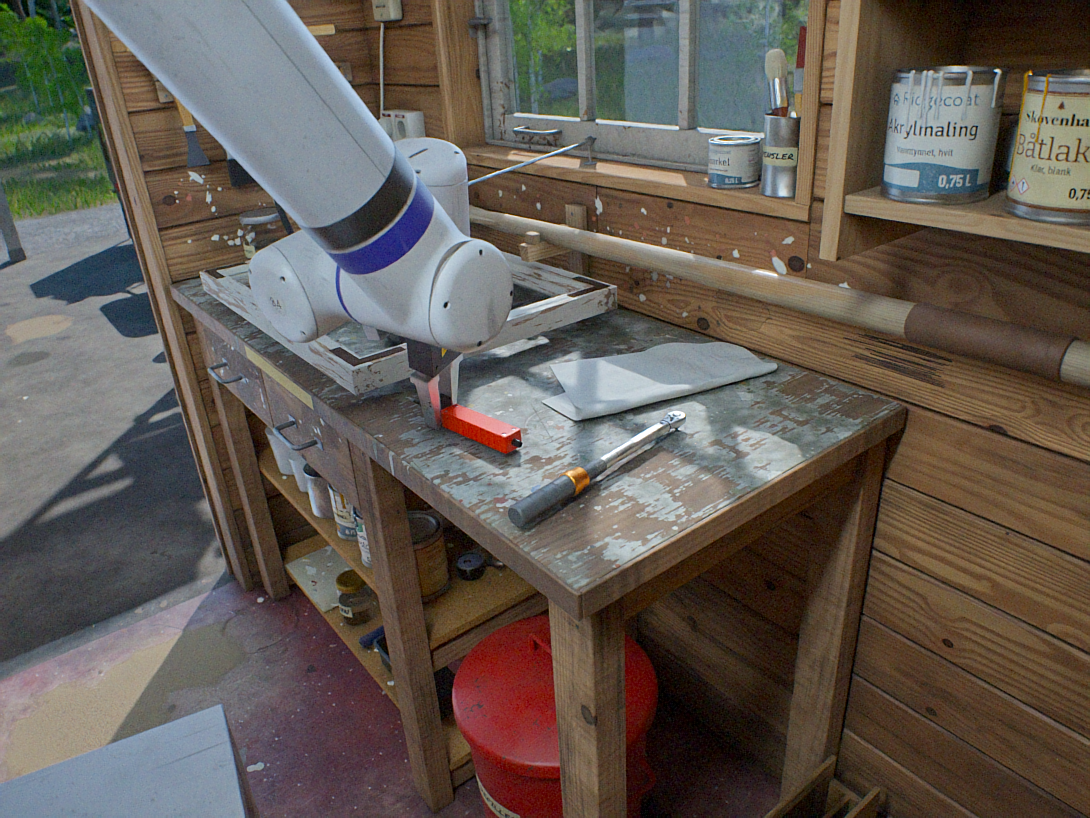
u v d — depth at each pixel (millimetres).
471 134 1774
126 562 2339
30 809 605
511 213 1658
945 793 1216
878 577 1194
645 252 1242
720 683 1592
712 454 969
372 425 1095
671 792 1542
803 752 1362
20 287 5207
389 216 606
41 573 2312
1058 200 663
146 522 2531
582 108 1545
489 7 1666
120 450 2994
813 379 1142
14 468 2914
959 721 1154
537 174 1538
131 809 602
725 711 1609
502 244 1723
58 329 4352
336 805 1559
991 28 839
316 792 1589
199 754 647
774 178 1129
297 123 531
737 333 1268
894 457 1107
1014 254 895
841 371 1134
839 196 812
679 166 1366
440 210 659
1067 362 793
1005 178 797
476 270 678
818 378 1144
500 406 1124
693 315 1334
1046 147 657
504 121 1750
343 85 558
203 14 467
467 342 691
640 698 1223
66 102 13261
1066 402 900
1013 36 824
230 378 1623
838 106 781
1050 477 940
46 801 611
